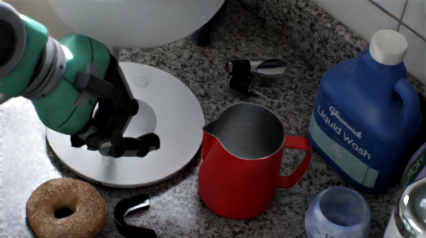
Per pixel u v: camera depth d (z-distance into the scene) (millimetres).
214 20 1370
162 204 1181
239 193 1139
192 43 1355
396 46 1116
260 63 1300
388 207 1212
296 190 1215
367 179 1203
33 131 1231
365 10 1272
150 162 1198
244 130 1191
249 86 1290
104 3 984
